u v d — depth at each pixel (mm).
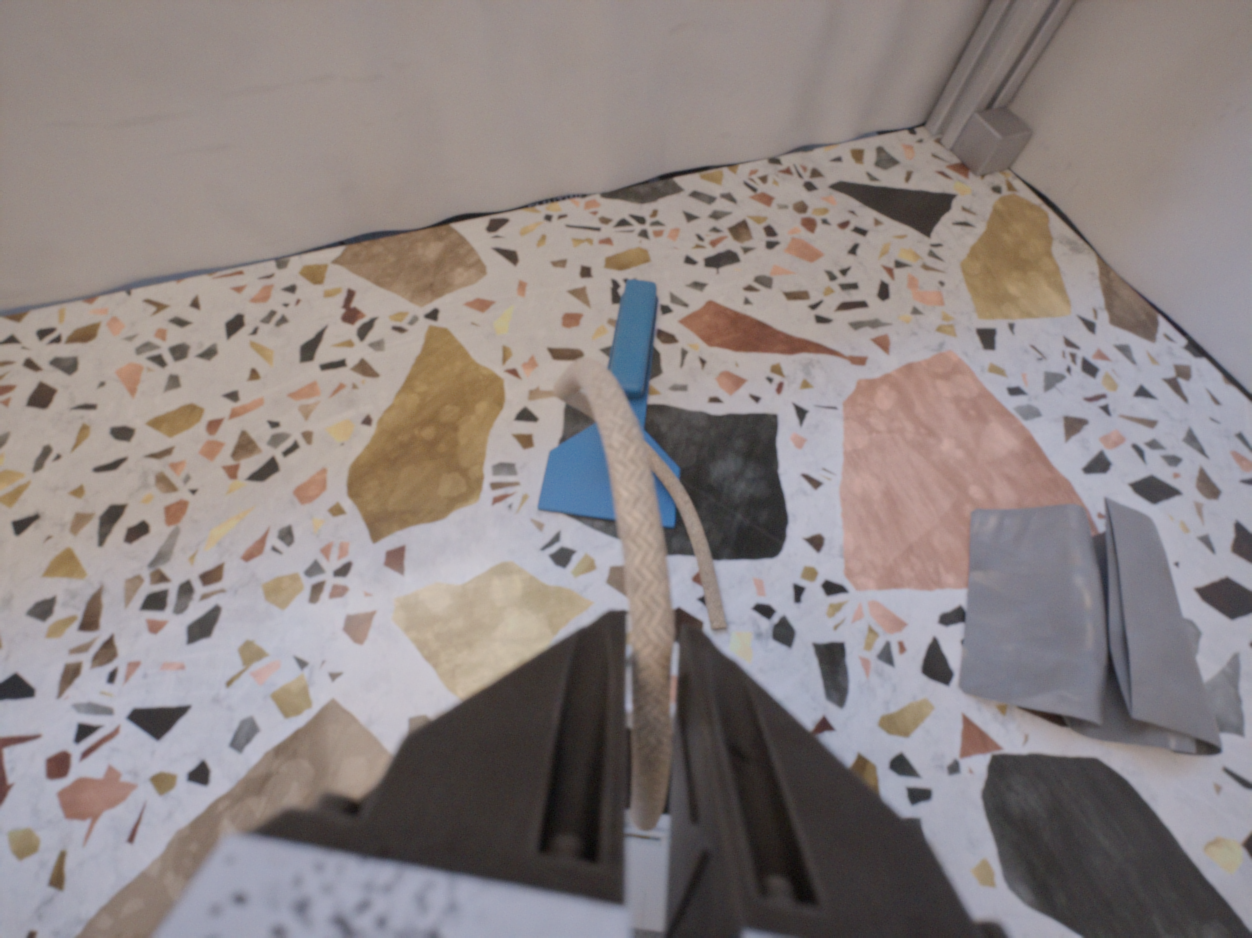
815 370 384
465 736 75
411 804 64
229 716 271
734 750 90
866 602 310
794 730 92
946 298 421
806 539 326
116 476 328
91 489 323
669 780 262
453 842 60
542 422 356
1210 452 365
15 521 313
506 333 389
